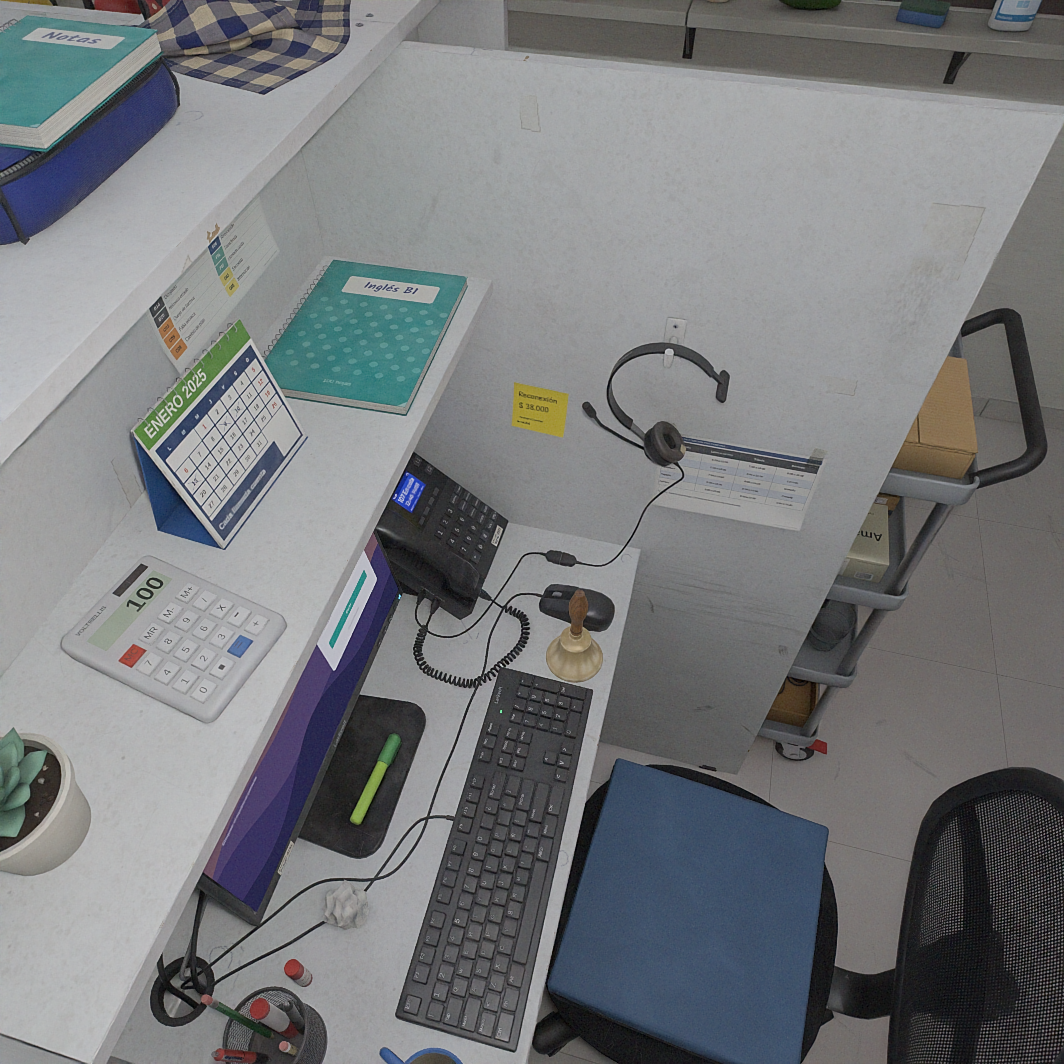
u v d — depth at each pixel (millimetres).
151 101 614
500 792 1002
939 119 711
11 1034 471
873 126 728
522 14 2012
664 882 1165
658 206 838
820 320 890
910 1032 940
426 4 831
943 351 880
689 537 1225
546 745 1051
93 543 695
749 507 1138
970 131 711
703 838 1206
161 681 600
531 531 1299
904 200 770
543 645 1163
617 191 838
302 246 941
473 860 950
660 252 878
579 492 1212
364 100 834
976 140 716
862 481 1051
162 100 626
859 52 1887
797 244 831
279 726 827
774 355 940
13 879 526
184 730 593
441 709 1099
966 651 2002
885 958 1565
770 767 1813
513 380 1075
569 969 1099
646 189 828
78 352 461
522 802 996
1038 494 2335
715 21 1776
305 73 702
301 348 857
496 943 901
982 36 1681
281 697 613
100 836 544
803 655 1516
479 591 1165
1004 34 1687
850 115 727
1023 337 1179
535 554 1269
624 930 1127
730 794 1253
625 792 1255
